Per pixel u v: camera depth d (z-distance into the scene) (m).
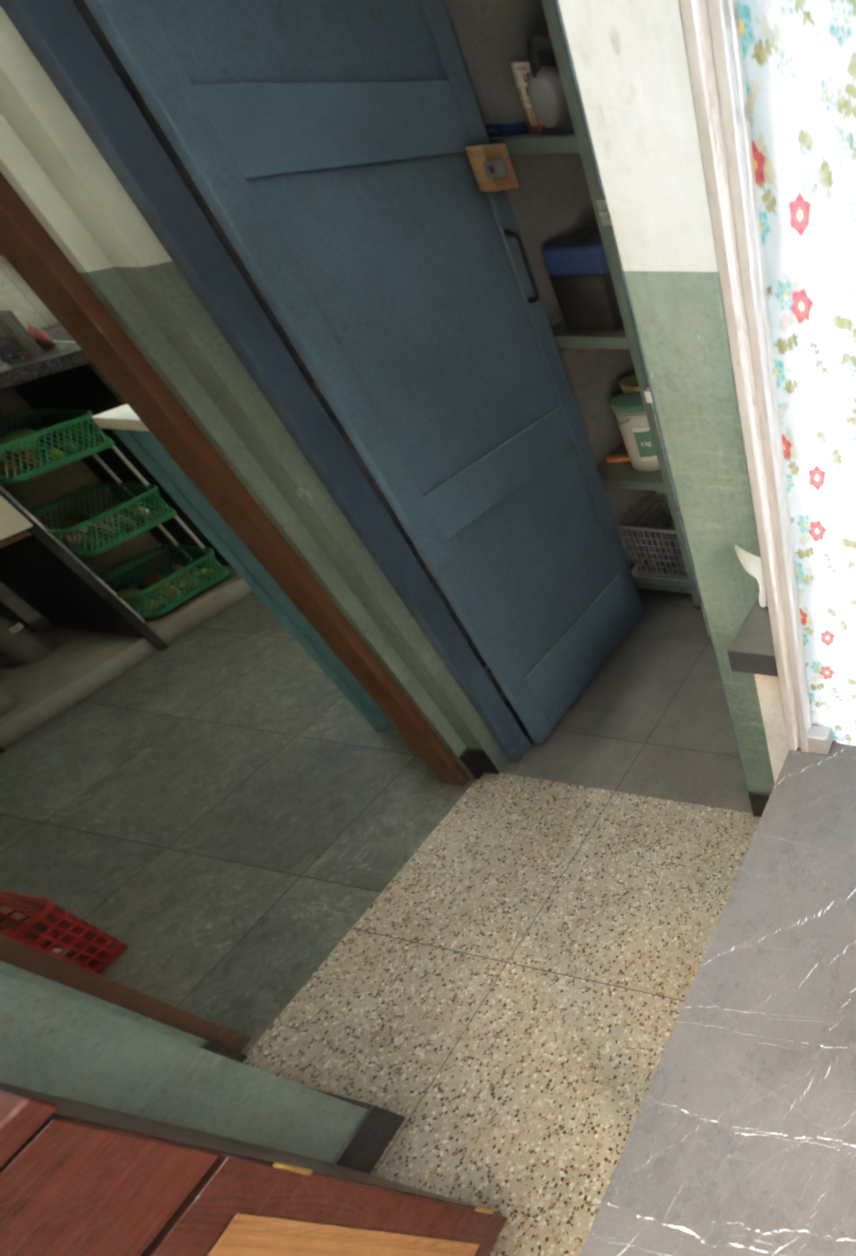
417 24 1.282
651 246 0.819
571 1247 1.135
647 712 2.110
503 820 1.812
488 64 1.587
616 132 0.741
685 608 2.528
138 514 2.346
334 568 1.407
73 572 2.168
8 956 1.013
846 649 0.668
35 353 2.053
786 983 0.578
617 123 0.735
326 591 1.413
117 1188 0.534
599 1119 1.276
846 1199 0.464
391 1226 0.840
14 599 2.354
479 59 1.560
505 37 1.622
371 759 1.998
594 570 2.147
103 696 2.256
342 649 1.510
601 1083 1.322
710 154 0.372
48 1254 0.497
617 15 0.669
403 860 1.727
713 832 1.761
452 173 1.409
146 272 0.992
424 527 1.471
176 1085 0.881
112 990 1.151
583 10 0.672
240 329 1.095
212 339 1.086
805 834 0.692
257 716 2.156
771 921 0.621
